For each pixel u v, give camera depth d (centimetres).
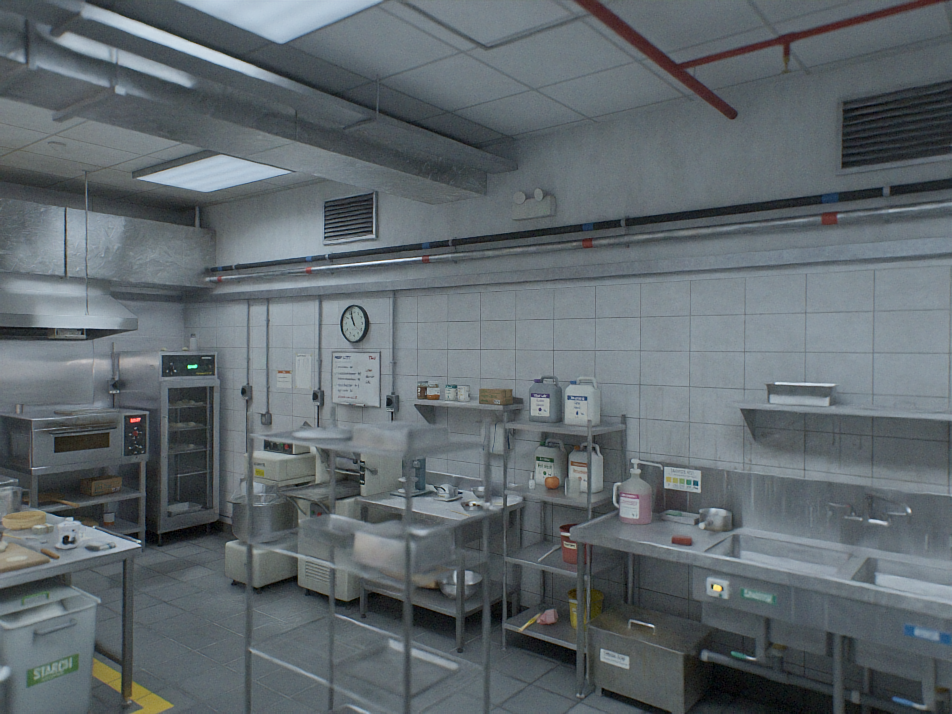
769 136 370.9
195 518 657.3
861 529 343.3
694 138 395.6
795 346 363.3
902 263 334.3
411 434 227.2
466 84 371.8
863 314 344.3
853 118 345.8
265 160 397.3
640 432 416.4
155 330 708.5
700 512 376.0
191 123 333.0
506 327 476.5
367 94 387.5
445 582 456.8
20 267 562.6
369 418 560.4
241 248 667.9
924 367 329.2
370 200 556.4
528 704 360.3
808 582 294.8
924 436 329.3
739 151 380.4
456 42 321.1
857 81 345.9
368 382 559.6
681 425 400.8
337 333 583.8
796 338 363.0
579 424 408.9
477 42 319.8
